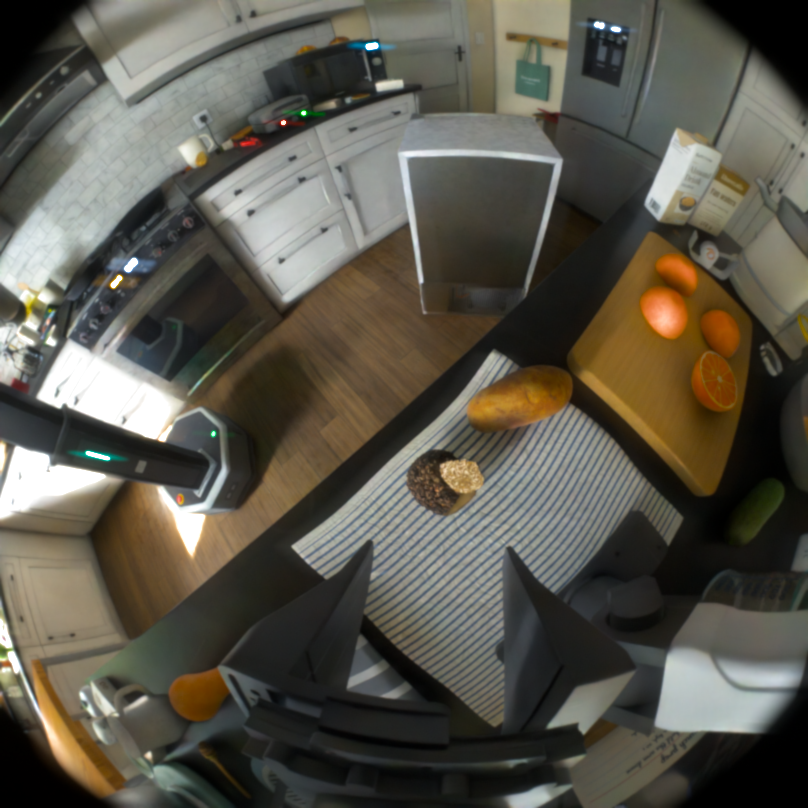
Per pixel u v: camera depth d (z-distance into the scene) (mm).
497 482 253
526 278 1050
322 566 248
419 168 683
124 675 194
